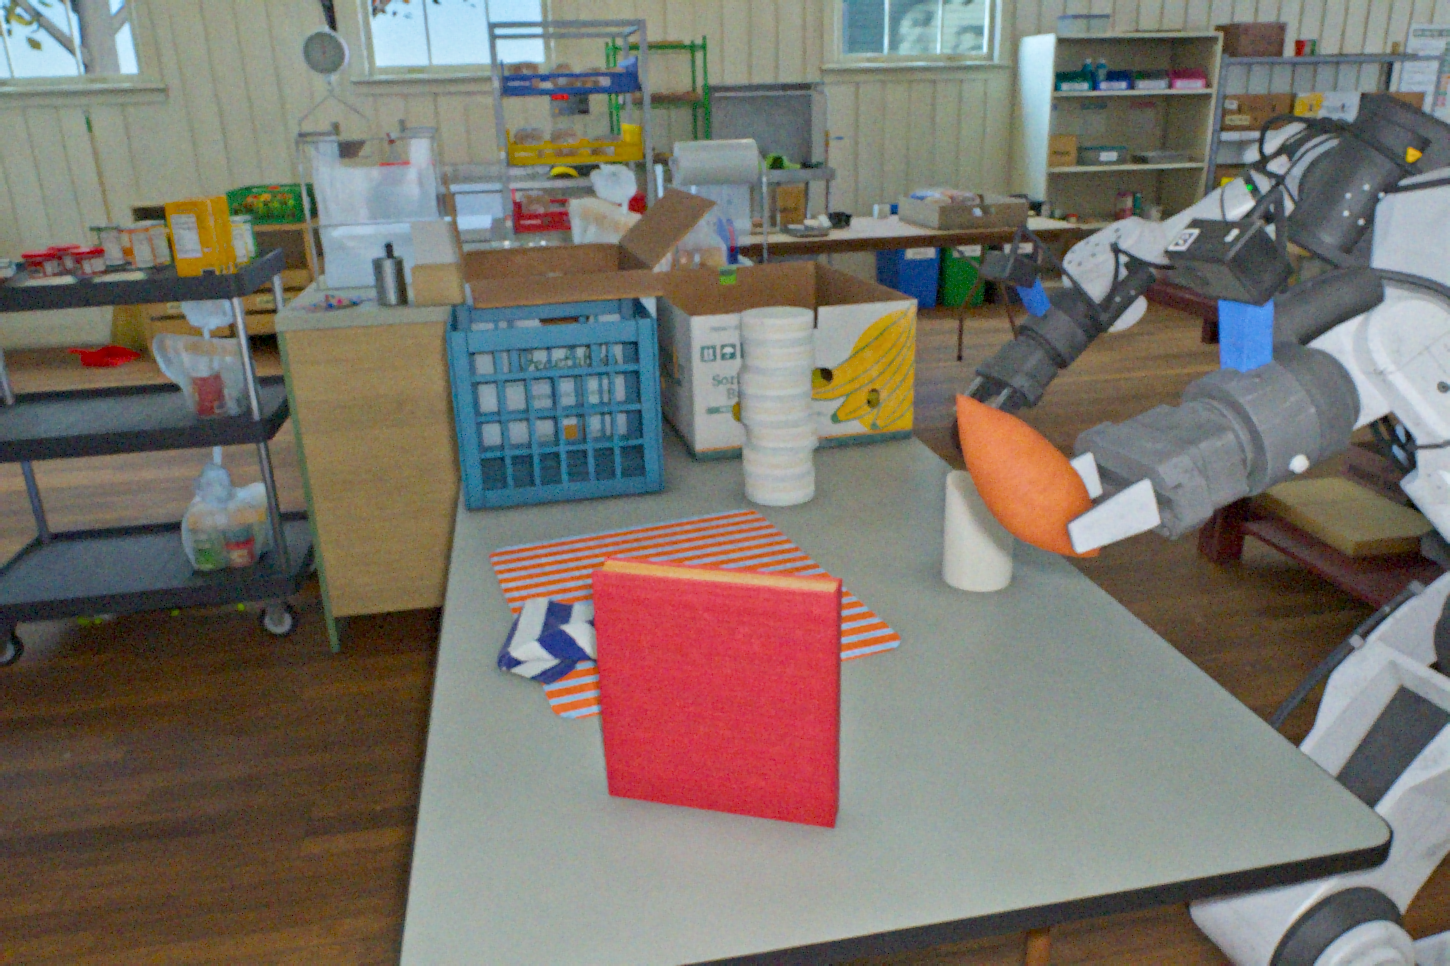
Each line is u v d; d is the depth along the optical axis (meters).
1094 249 1.390
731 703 0.819
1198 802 0.852
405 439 2.524
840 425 1.743
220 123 6.207
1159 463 0.665
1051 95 6.554
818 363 1.695
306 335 2.402
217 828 2.019
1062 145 6.790
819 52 6.708
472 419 1.472
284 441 4.423
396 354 2.454
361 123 6.350
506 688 1.052
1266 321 0.690
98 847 1.973
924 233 4.488
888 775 0.900
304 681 2.539
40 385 5.506
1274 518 2.921
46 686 2.546
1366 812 0.833
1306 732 2.221
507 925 0.745
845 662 1.083
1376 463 2.960
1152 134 7.275
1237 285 0.664
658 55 6.535
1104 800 0.859
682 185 2.550
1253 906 0.962
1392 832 0.811
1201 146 6.914
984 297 7.027
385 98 6.328
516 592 1.256
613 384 1.498
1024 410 4.556
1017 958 1.661
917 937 0.735
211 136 6.220
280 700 2.459
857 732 0.962
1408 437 0.938
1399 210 0.877
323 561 2.587
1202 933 1.697
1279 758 0.905
